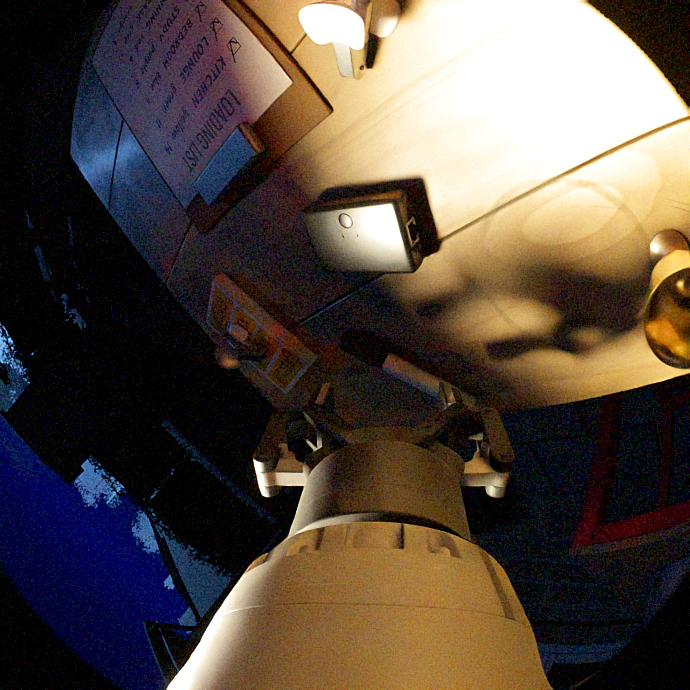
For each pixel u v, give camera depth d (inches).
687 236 4.99
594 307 7.75
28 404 133.48
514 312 9.33
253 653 2.09
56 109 69.51
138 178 14.82
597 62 4.02
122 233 91.56
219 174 10.97
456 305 10.32
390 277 11.01
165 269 19.21
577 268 7.45
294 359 16.16
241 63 7.99
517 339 9.83
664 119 3.76
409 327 11.96
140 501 237.87
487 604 2.58
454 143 7.25
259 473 7.20
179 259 17.51
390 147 8.16
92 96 12.32
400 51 6.24
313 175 9.94
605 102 4.58
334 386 17.11
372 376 14.92
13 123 104.86
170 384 169.46
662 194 4.95
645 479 45.24
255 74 8.10
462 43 5.44
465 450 68.77
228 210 12.94
